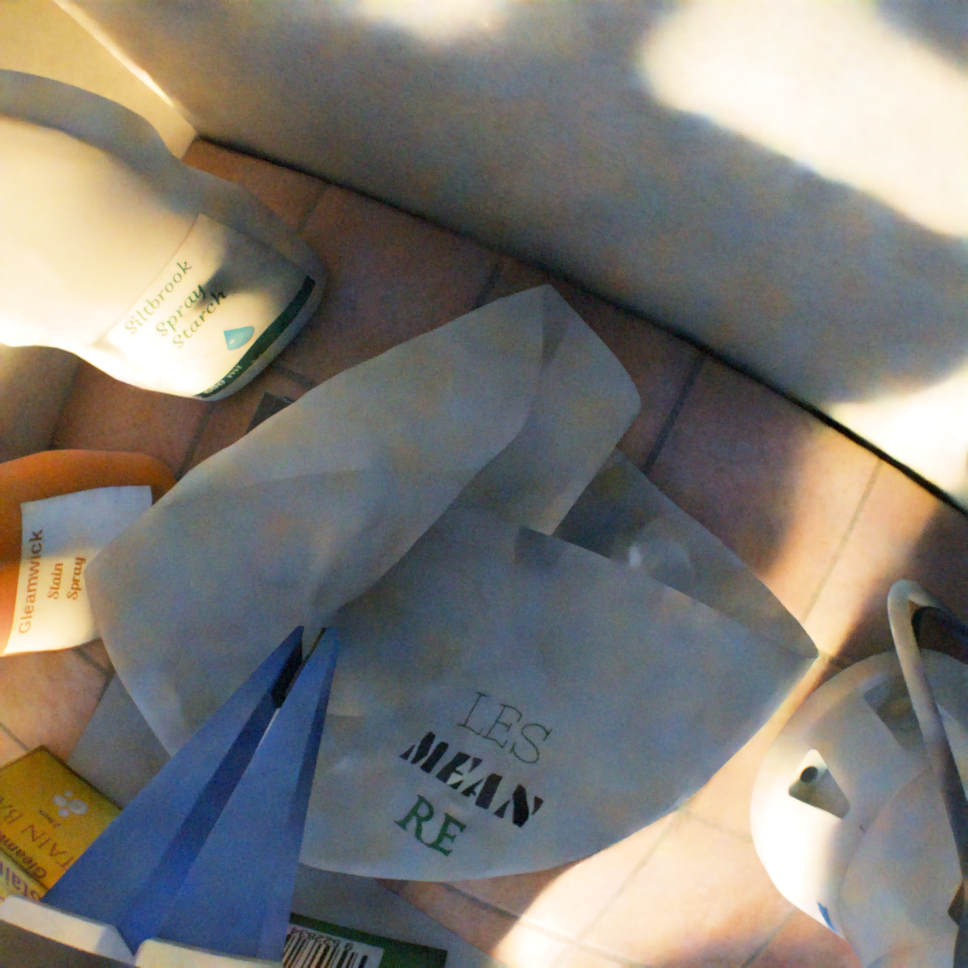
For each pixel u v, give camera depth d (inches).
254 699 4.63
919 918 4.91
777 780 8.92
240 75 7.23
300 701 4.65
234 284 7.72
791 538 9.53
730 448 9.62
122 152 4.83
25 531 6.97
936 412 6.73
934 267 4.19
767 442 9.53
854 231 4.51
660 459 9.77
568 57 4.30
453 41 4.74
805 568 9.51
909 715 7.72
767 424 9.52
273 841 3.08
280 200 10.46
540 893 10.28
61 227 4.77
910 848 5.77
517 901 10.34
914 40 2.30
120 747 11.31
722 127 4.23
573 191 6.86
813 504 9.46
